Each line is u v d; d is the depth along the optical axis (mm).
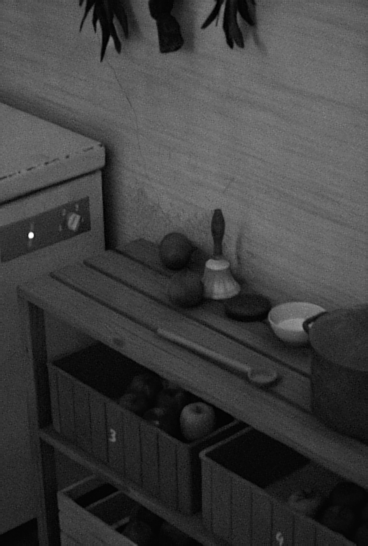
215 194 2630
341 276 2438
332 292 2468
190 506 2464
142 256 2733
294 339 2371
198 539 2432
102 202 2850
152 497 2527
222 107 2537
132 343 2424
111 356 2779
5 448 2875
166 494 2498
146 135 2734
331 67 2297
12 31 2977
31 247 2744
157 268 2687
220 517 2391
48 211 2744
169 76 2624
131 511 2925
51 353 2877
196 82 2570
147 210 2807
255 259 2600
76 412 2646
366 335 2134
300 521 2223
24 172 2675
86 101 2851
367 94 2254
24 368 2708
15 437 2884
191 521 2458
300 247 2496
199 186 2659
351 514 2366
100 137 2853
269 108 2443
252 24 2387
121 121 2782
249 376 2285
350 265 2412
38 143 2793
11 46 2998
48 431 2733
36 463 2794
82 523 2766
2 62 3044
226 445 2415
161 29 2487
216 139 2578
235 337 2437
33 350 2668
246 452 2459
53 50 2883
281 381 2298
